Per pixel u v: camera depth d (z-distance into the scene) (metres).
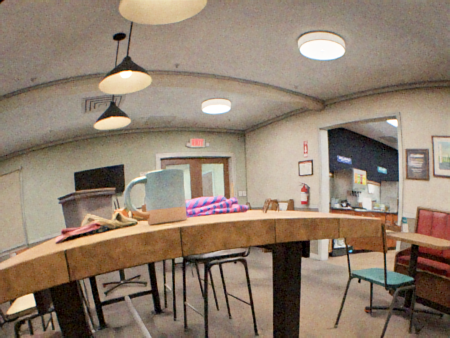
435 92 1.777
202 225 0.371
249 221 0.407
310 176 4.039
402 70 1.688
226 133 4.875
